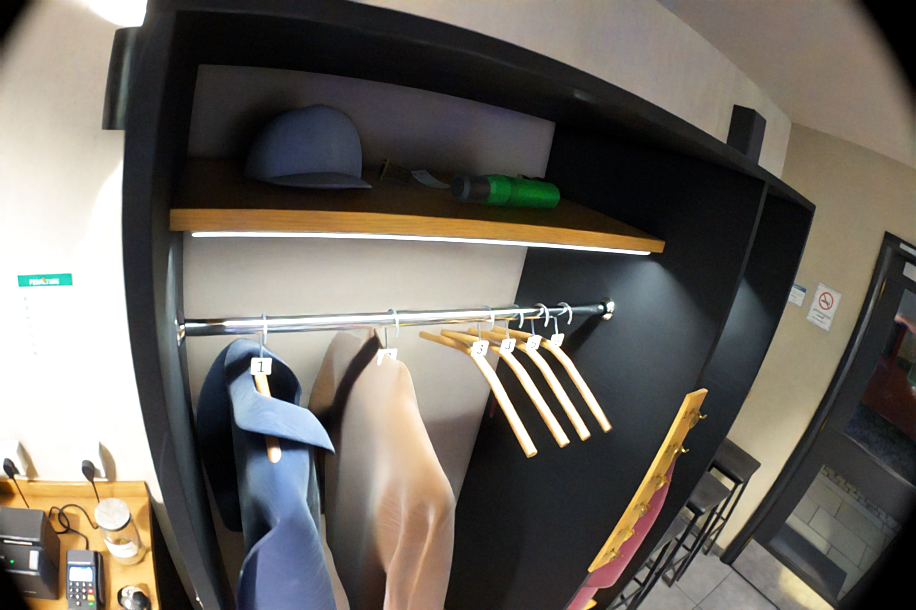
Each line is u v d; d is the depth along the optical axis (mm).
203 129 733
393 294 1090
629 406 939
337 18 271
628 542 1024
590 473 1033
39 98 528
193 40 364
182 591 1097
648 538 1288
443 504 609
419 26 300
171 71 267
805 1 625
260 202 502
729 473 1874
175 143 418
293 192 579
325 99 825
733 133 1492
